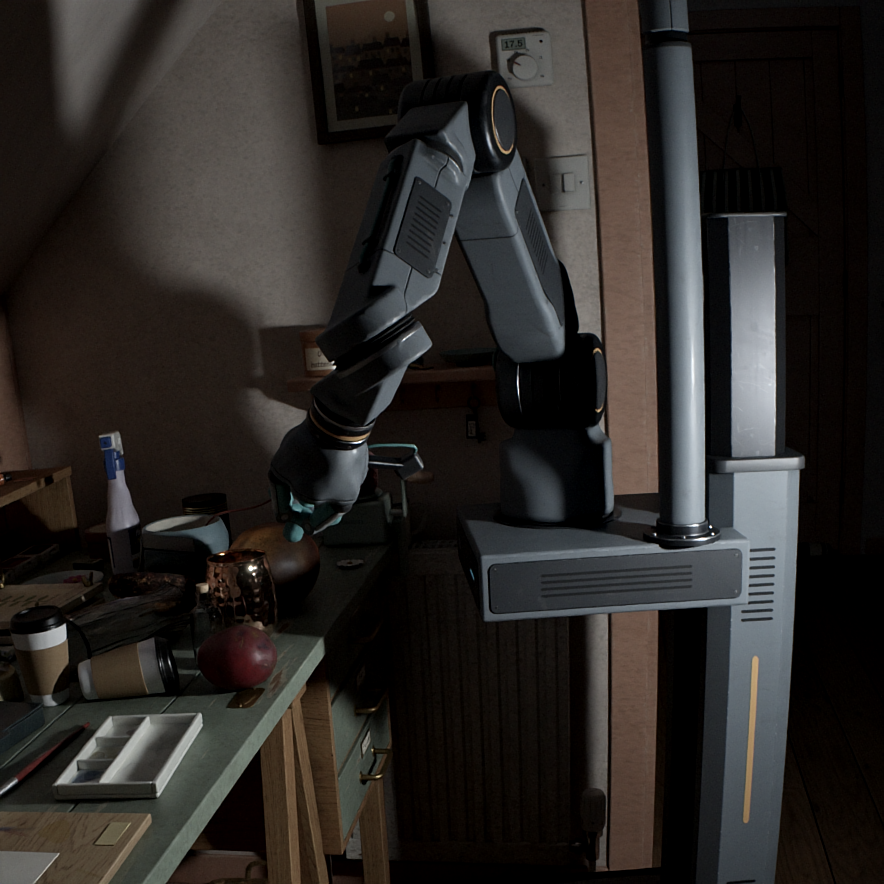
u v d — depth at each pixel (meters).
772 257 1.220
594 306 1.867
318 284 1.975
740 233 1.213
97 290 2.081
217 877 2.539
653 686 2.102
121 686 1.313
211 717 1.255
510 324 1.279
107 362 2.136
